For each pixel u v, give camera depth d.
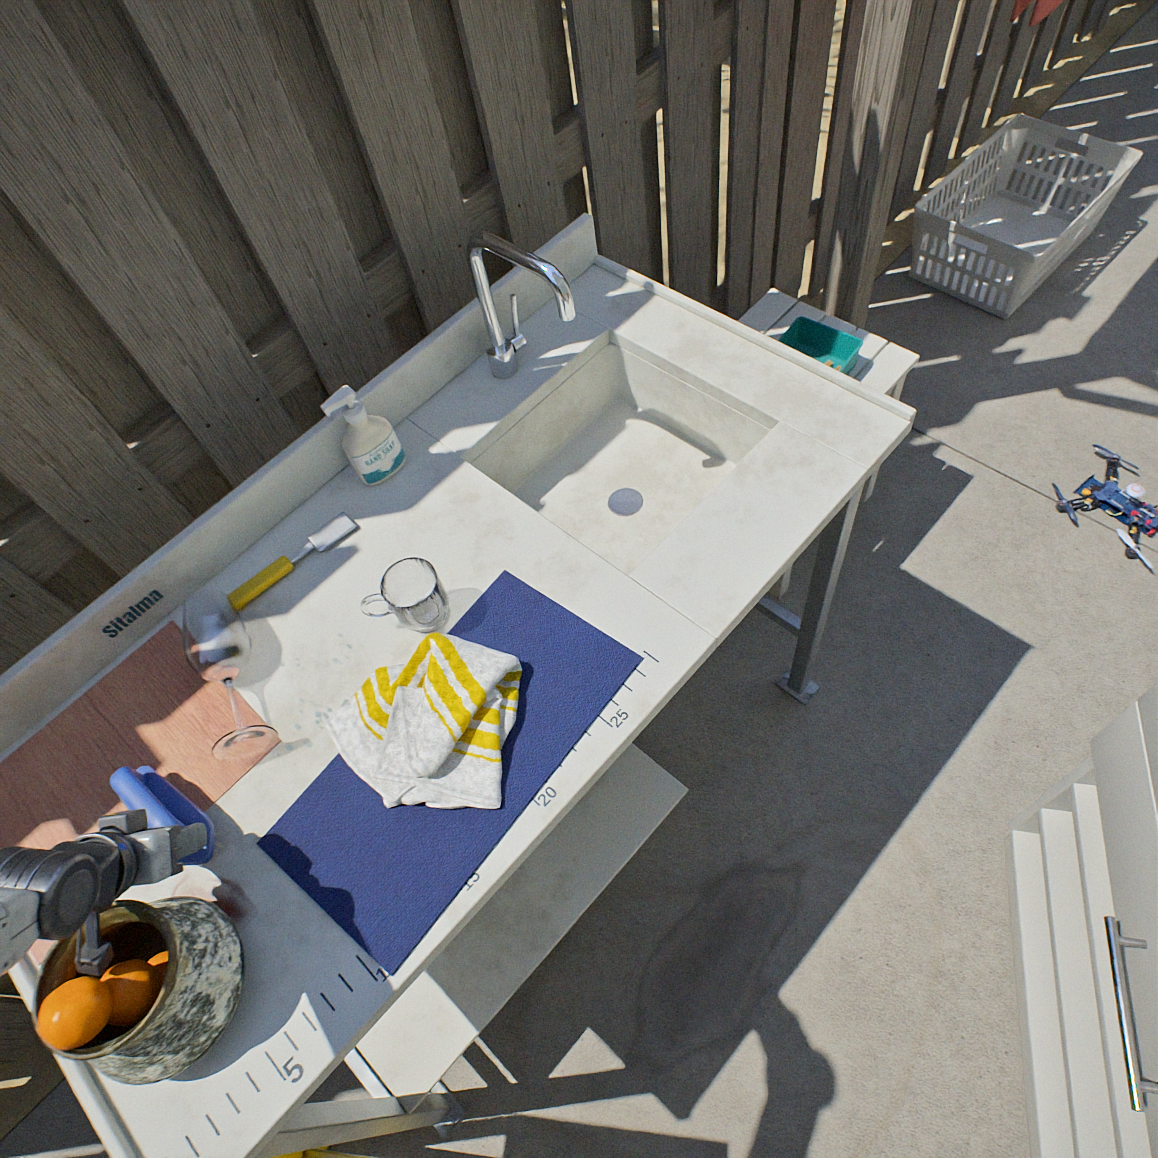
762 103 1.791
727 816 1.807
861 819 1.765
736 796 1.828
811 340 1.810
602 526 1.327
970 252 2.373
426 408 1.298
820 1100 1.511
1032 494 2.133
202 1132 0.810
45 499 1.089
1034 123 2.547
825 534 1.383
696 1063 1.568
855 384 1.186
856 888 1.694
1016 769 1.776
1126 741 1.109
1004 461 2.198
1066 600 1.965
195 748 1.034
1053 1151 1.321
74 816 1.007
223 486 1.365
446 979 1.432
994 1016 1.543
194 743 1.038
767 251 2.170
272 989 0.872
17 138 0.856
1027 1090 1.463
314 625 1.111
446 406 1.294
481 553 1.136
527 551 1.128
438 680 0.965
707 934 1.686
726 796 1.831
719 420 1.298
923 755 1.819
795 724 1.896
